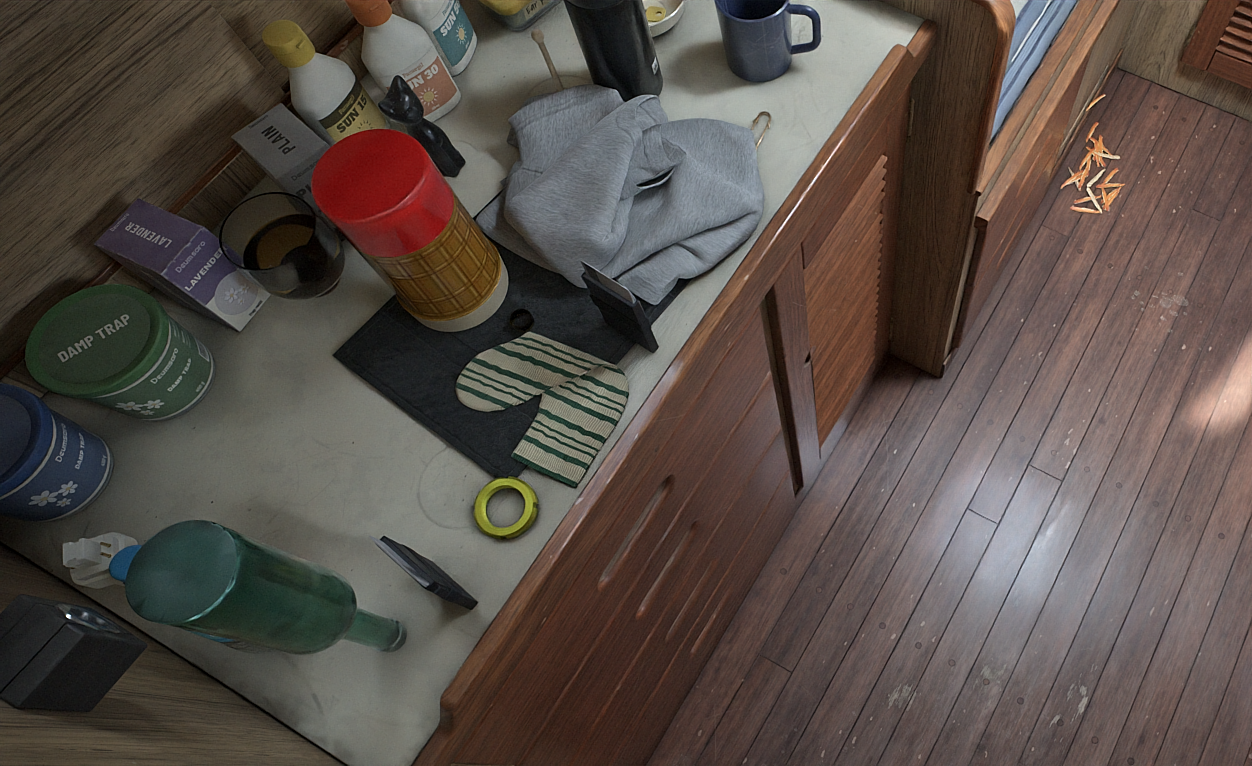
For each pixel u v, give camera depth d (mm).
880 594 1619
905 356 1777
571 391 819
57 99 732
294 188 811
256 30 859
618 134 864
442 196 726
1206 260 1894
